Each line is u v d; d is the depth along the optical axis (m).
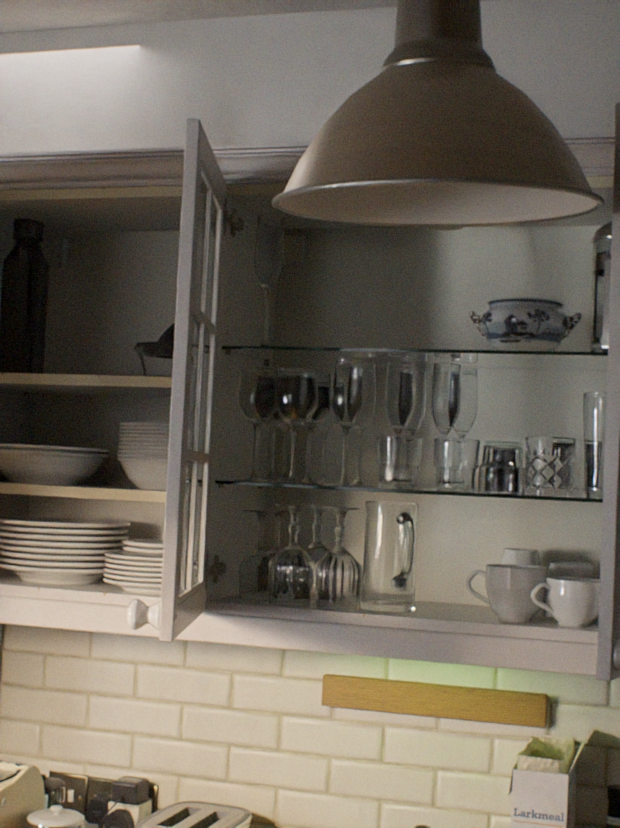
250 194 2.119
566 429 2.226
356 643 2.006
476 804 2.233
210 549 2.110
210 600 2.114
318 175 1.369
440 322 2.304
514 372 2.259
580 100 1.968
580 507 2.210
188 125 1.734
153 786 2.405
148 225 2.429
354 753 2.303
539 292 2.255
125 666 2.445
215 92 2.149
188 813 2.294
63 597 2.171
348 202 1.619
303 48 2.108
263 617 2.063
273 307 2.388
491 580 1.999
